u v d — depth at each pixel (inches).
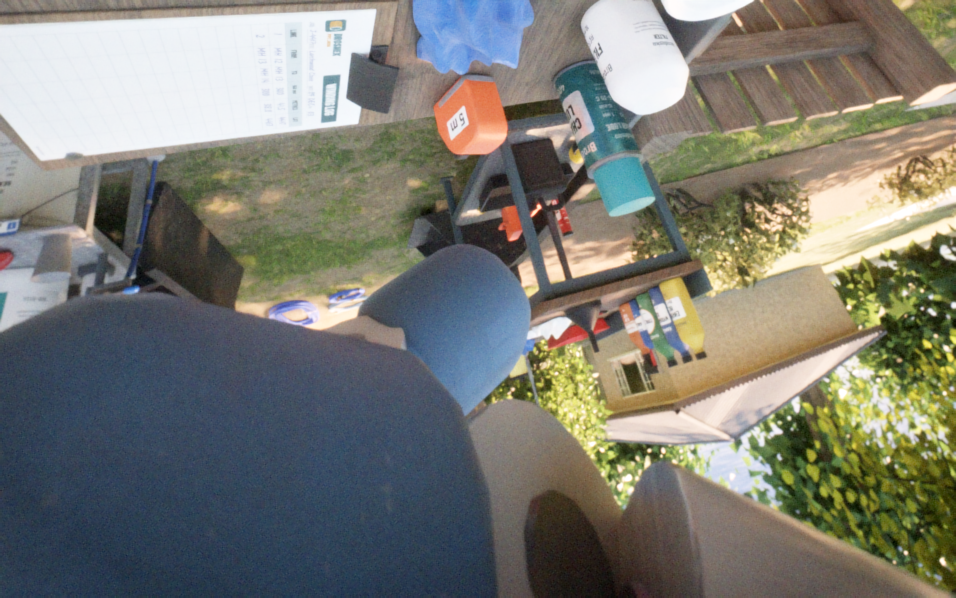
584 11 22.32
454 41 20.19
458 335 2.88
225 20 16.81
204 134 21.75
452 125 23.66
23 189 59.93
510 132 80.34
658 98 20.30
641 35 20.46
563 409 270.96
